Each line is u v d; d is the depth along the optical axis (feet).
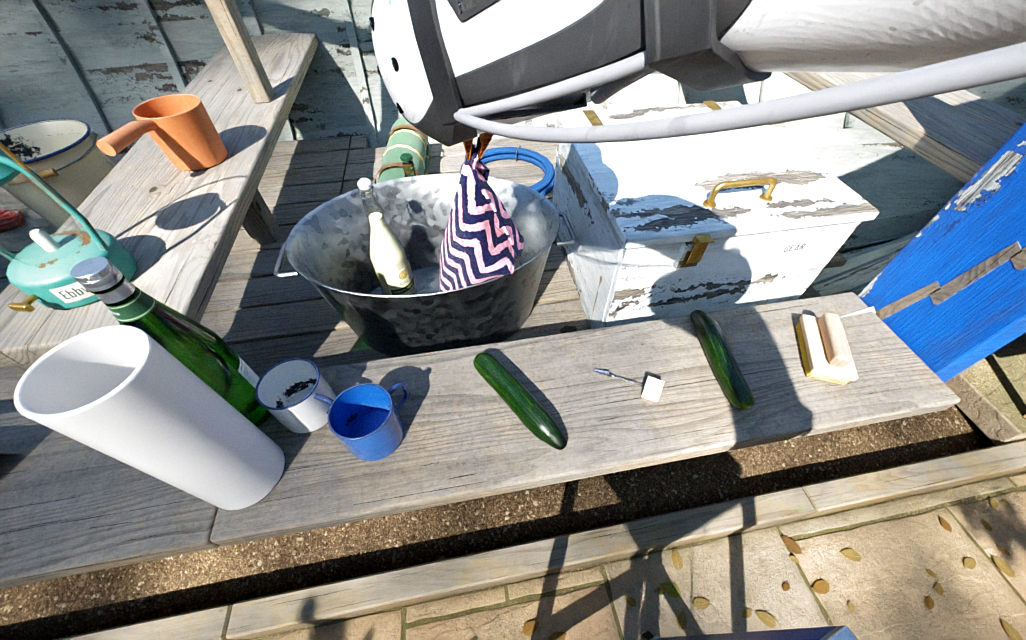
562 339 2.240
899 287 2.244
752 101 5.202
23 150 3.417
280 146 4.776
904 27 0.308
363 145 4.806
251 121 3.069
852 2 0.304
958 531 4.178
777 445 4.627
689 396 2.013
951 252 1.984
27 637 3.554
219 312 3.084
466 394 2.012
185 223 2.243
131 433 1.128
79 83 4.394
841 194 2.346
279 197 4.095
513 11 0.465
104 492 1.699
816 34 0.334
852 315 2.370
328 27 4.543
